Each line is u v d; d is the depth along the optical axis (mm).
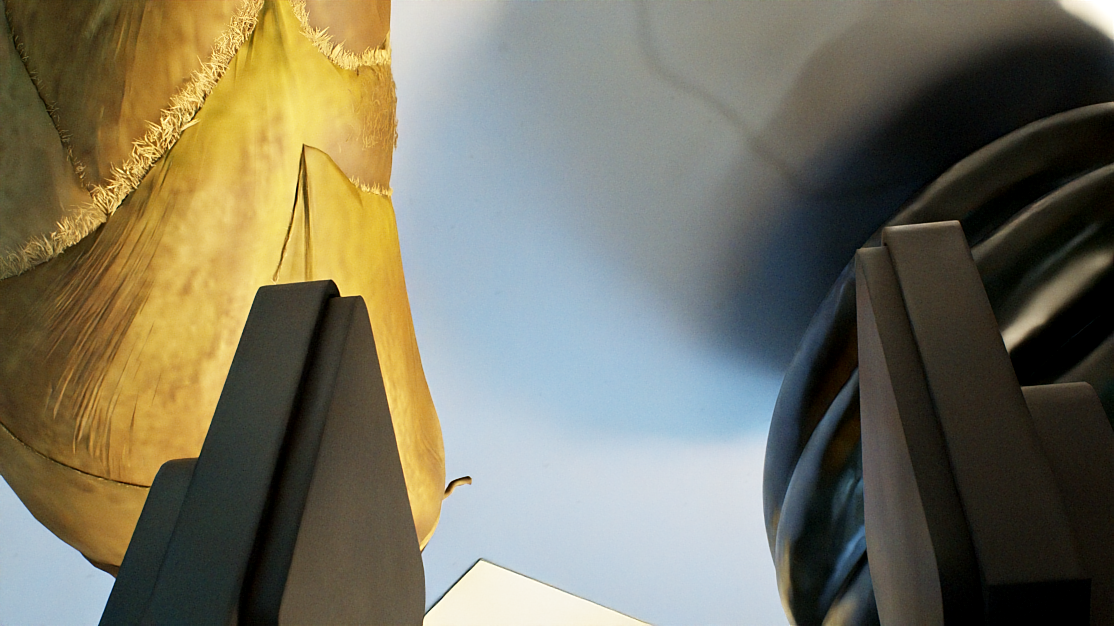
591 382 318
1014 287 249
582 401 321
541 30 264
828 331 282
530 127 275
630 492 342
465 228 284
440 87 265
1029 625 86
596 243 296
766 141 293
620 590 362
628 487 341
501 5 258
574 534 345
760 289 316
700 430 337
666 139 286
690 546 360
